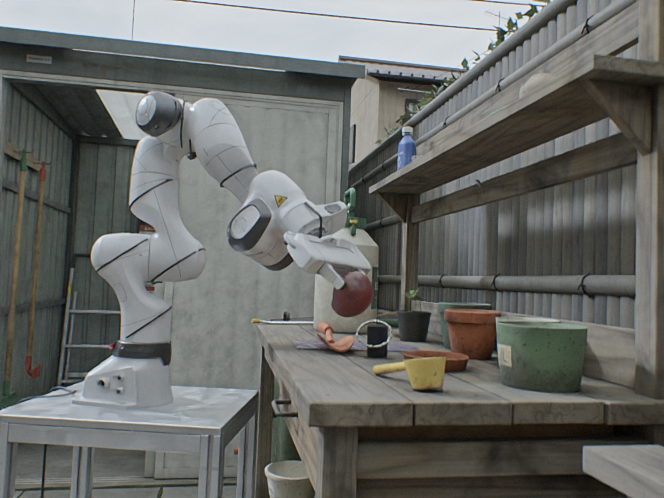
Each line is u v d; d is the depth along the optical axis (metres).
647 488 0.588
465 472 0.767
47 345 3.828
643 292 0.844
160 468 2.796
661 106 0.834
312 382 0.836
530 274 1.625
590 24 1.378
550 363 0.827
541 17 1.601
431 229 2.422
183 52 2.790
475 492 0.803
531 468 0.785
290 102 2.989
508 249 1.759
